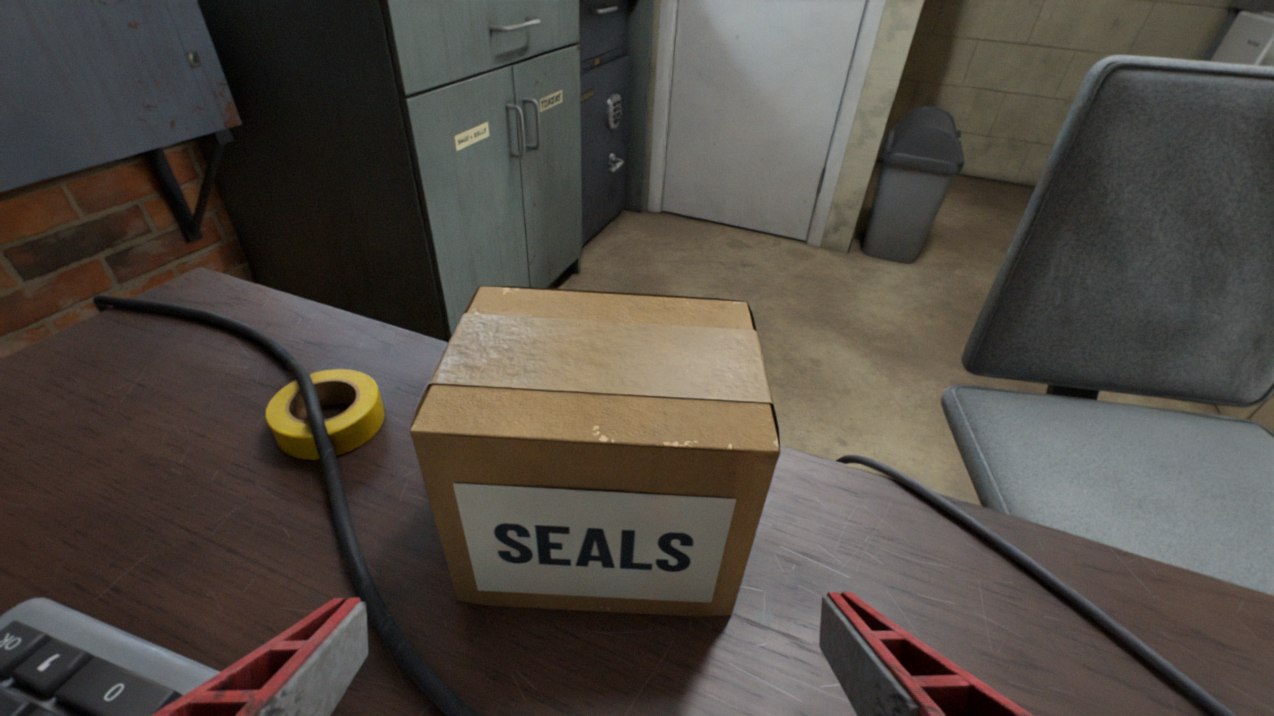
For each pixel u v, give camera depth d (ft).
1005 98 9.099
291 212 4.293
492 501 0.704
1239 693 0.818
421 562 0.912
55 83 2.771
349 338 1.360
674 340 0.798
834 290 6.536
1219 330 2.520
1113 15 8.106
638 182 7.676
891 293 6.552
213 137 3.599
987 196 9.155
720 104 6.894
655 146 7.435
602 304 0.865
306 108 3.673
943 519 1.033
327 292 4.686
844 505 1.046
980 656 0.840
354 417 1.069
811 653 0.831
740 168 7.241
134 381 1.205
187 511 0.963
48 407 1.133
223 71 3.755
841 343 5.713
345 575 0.887
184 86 3.287
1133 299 2.504
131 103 3.075
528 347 0.768
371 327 1.399
